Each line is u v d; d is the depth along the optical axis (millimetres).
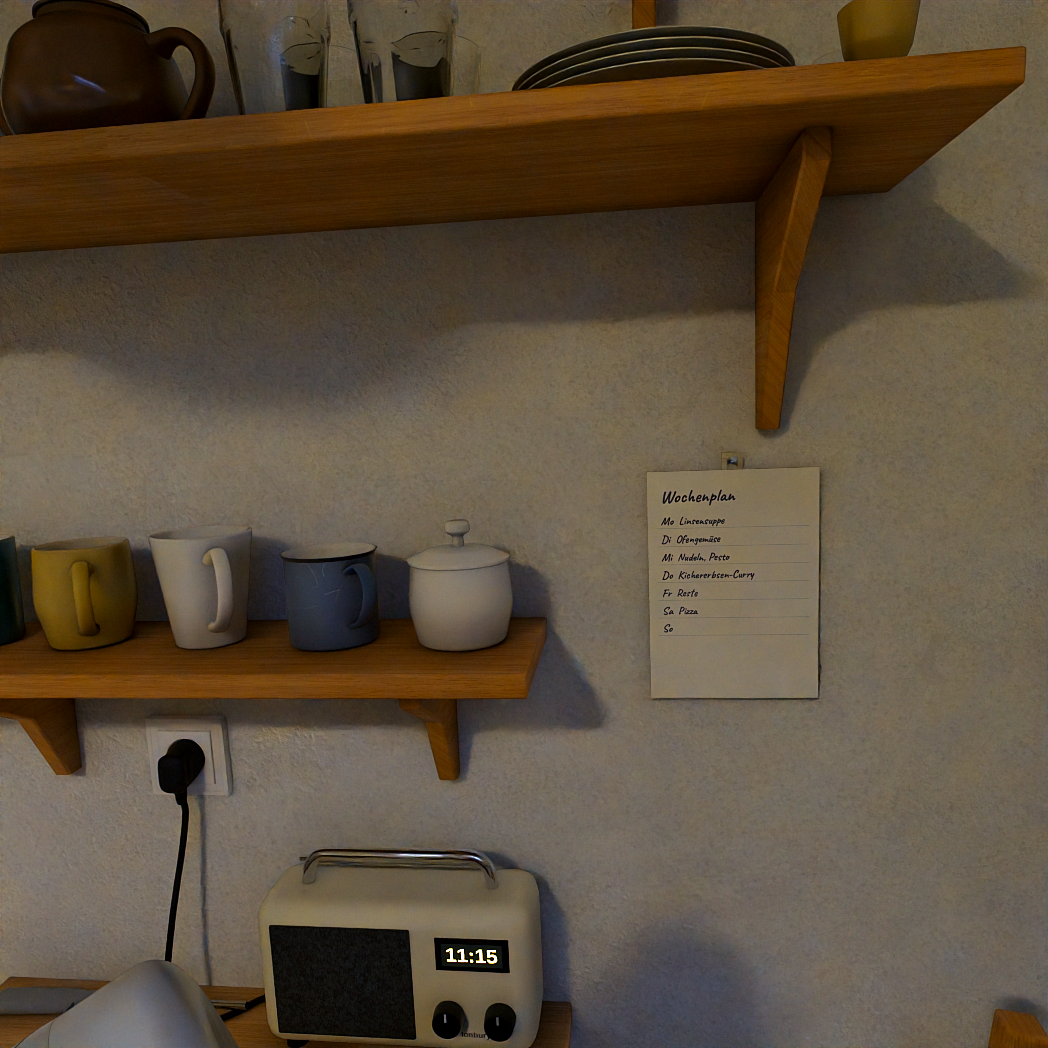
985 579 722
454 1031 726
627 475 745
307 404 770
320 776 825
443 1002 737
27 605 834
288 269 753
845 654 746
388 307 748
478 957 729
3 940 898
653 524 739
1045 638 724
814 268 701
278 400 772
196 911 864
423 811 817
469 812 812
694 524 735
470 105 485
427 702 680
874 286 697
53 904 883
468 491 764
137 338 779
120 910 875
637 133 507
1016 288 685
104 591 713
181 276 766
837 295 702
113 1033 224
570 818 800
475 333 742
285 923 748
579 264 723
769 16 676
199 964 873
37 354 793
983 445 706
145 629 785
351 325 754
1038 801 745
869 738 755
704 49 493
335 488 779
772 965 798
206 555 681
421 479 768
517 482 758
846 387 712
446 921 731
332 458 775
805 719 759
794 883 784
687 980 811
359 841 830
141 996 233
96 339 784
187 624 699
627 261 718
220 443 785
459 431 757
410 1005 743
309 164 542
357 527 782
